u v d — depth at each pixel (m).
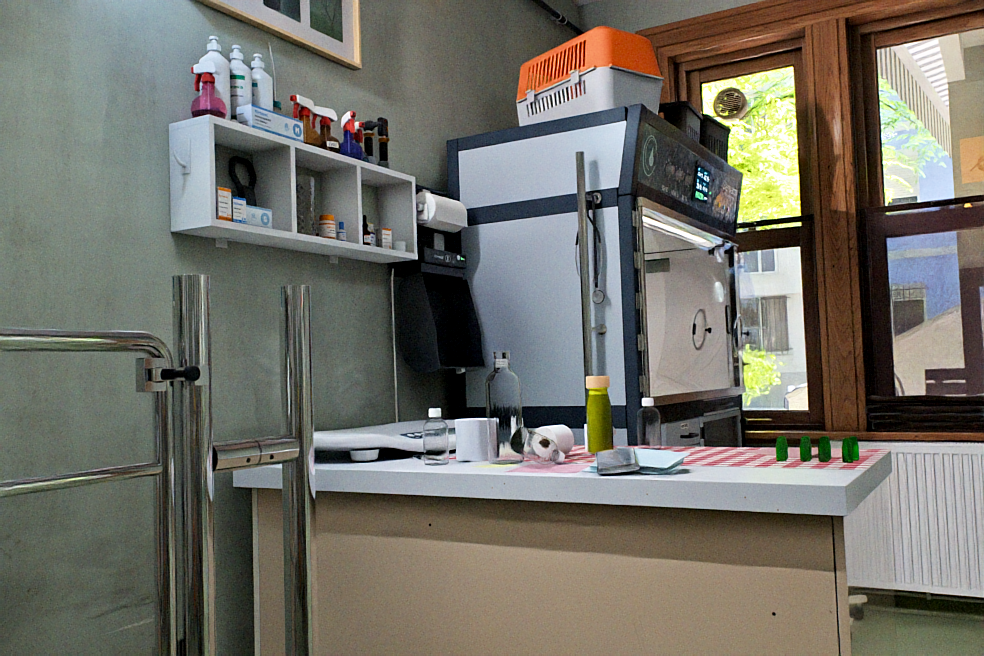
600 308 2.966
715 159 3.646
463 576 1.970
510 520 1.914
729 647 1.672
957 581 3.513
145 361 1.287
